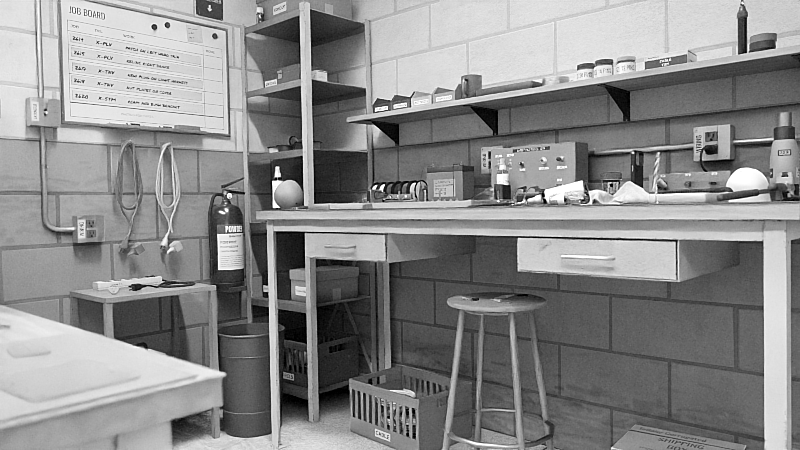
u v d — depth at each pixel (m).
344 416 2.787
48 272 2.400
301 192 2.396
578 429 2.309
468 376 2.646
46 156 2.394
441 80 2.694
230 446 2.460
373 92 2.972
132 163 2.636
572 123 2.288
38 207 2.375
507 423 2.519
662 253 1.426
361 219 2.079
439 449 2.378
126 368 0.495
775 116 1.850
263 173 3.117
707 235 1.353
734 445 1.860
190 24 2.816
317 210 2.182
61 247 2.434
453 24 2.642
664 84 2.022
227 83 2.950
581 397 2.297
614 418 2.214
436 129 2.720
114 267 2.583
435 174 2.539
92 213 2.519
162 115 2.720
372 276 2.970
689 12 2.003
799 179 1.815
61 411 0.397
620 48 2.160
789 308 1.273
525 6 2.405
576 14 2.266
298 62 3.276
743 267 1.921
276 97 3.122
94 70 2.510
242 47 2.985
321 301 2.810
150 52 2.679
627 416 2.182
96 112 2.518
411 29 2.800
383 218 1.966
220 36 2.927
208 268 2.898
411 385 2.865
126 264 2.618
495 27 2.501
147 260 2.684
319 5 2.807
